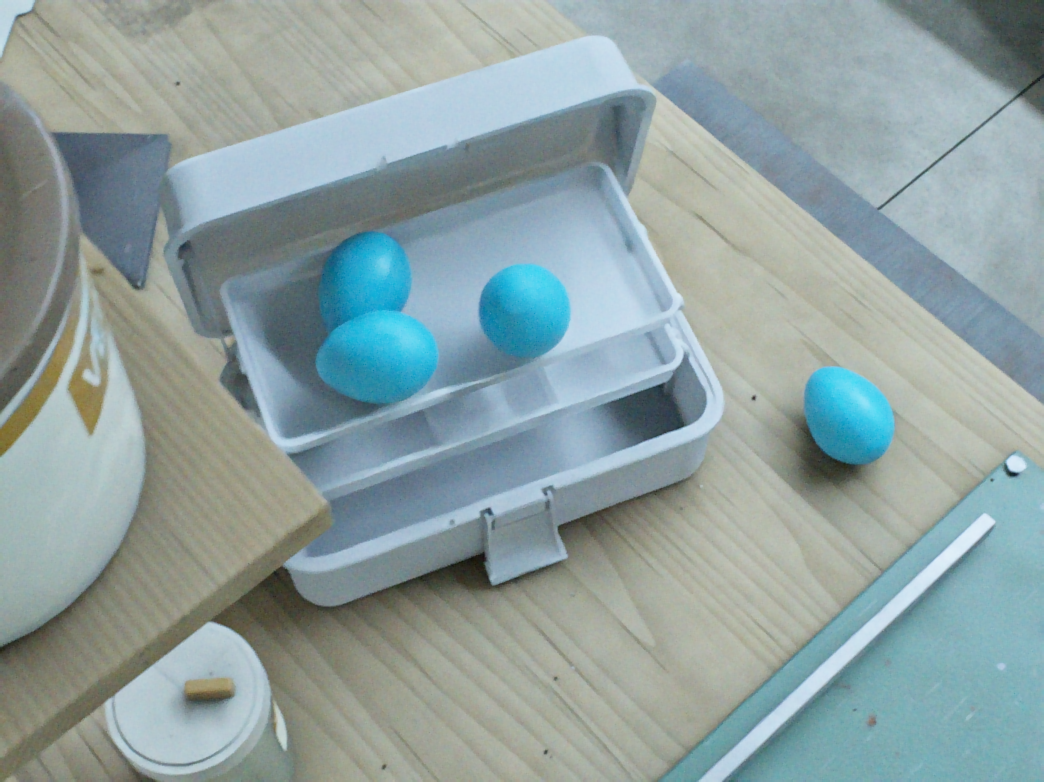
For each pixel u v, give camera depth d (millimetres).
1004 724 1010
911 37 2462
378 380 939
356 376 941
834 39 2463
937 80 2416
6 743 518
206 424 578
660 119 1287
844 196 2300
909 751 1002
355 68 1322
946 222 2278
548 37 1336
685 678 1042
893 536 1092
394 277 982
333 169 938
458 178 1107
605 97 962
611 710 1032
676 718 1028
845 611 1052
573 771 1011
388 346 935
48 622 539
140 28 1349
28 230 436
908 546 1088
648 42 2466
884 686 1024
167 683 893
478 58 1325
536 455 1127
